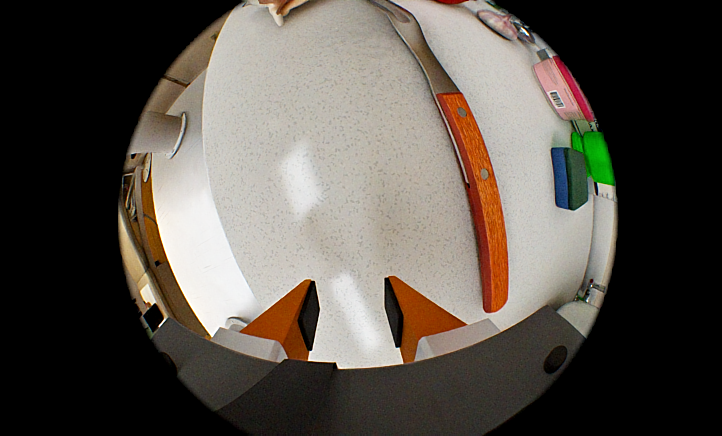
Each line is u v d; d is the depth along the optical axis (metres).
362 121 0.110
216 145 0.102
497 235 0.110
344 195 0.116
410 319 0.056
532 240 0.135
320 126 0.108
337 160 0.113
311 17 0.086
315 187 0.114
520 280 0.142
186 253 0.302
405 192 0.119
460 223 0.125
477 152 0.103
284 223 0.116
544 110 0.115
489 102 0.112
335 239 0.120
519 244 0.134
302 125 0.107
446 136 0.115
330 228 0.119
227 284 0.322
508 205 0.127
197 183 0.282
